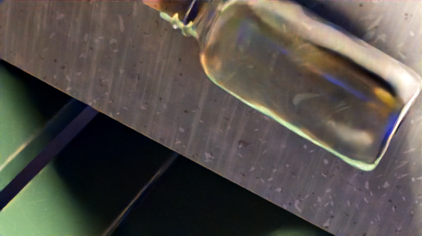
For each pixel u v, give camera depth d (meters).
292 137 0.397
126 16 0.403
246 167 0.417
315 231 1.007
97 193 0.969
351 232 0.410
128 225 0.964
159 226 0.971
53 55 0.435
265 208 1.016
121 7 0.401
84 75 0.433
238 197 1.020
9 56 0.449
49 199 0.951
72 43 0.426
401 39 0.348
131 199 0.973
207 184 1.025
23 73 1.007
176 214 0.987
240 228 0.990
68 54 0.430
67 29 0.422
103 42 0.417
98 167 0.995
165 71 0.409
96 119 1.043
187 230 0.974
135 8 0.398
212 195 1.015
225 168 0.424
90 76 0.431
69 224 0.934
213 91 0.403
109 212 0.955
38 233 0.918
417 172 0.377
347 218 0.406
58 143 1.838
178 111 0.418
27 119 0.961
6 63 1.012
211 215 0.995
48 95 0.991
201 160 0.428
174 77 0.409
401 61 0.353
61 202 0.952
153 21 0.397
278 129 0.398
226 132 0.412
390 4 0.342
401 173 0.381
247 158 0.414
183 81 0.408
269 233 0.993
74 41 0.424
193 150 0.427
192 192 1.012
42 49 0.436
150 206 0.987
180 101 0.414
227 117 0.407
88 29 0.417
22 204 0.940
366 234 0.406
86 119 1.765
